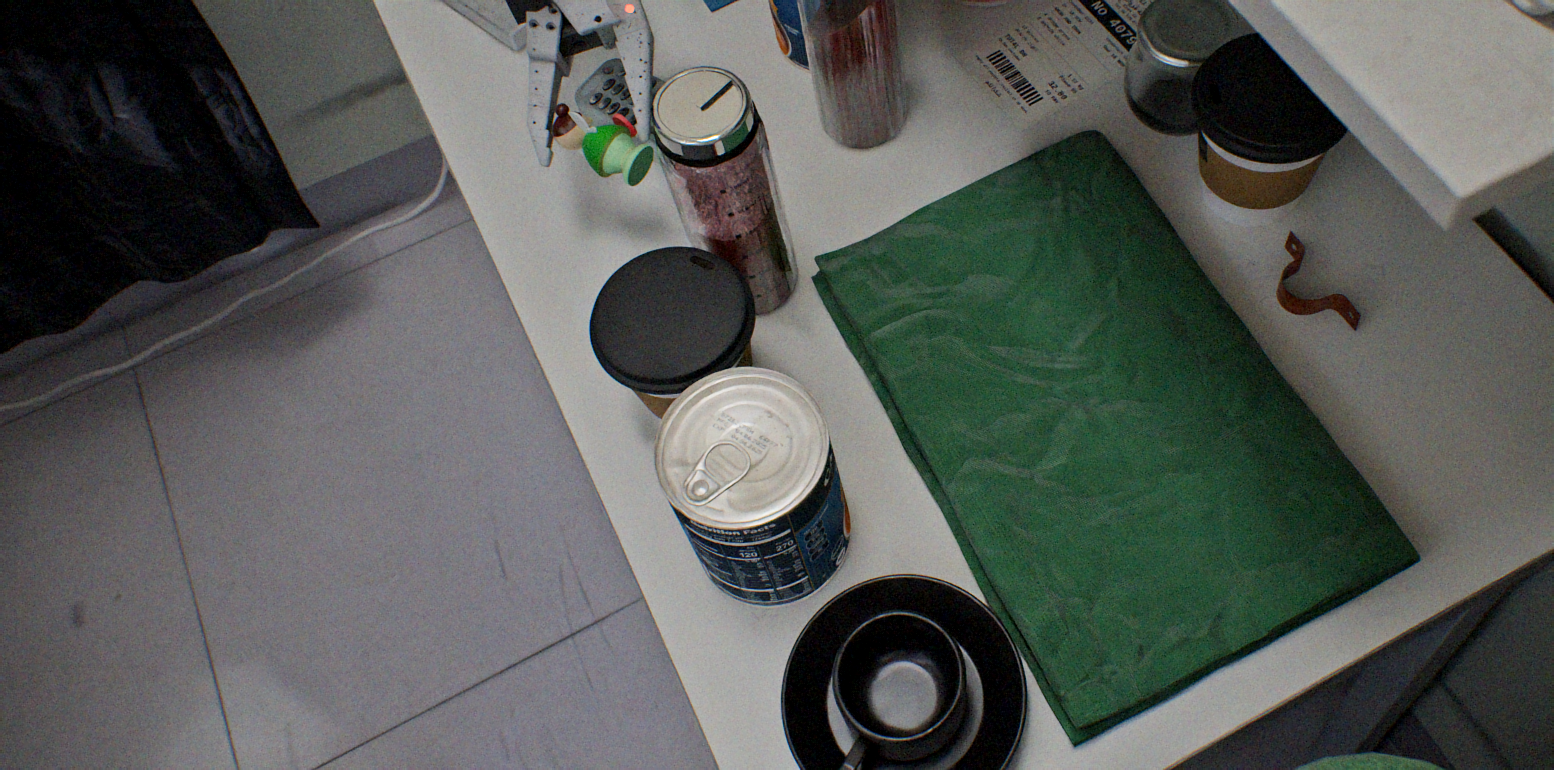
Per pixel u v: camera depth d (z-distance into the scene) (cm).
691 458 68.9
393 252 184.4
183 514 166.9
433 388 173.0
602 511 162.4
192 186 142.6
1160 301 80.8
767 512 67.0
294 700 154.0
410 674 154.3
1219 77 79.9
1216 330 79.9
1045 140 91.2
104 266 147.2
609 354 73.7
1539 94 39.2
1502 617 109.8
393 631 157.1
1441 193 38.5
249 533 164.9
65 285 144.7
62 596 162.8
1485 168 38.1
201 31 131.5
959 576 76.2
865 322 82.3
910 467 79.8
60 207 139.5
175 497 168.2
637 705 150.3
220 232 148.6
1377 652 72.8
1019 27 96.3
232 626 159.1
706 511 67.3
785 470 68.1
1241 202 83.4
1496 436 78.0
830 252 85.5
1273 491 74.6
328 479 167.7
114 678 157.1
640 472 81.1
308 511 165.7
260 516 165.9
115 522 167.2
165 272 148.8
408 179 185.4
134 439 172.8
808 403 69.9
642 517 79.6
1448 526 75.5
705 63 97.1
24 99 127.6
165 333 180.6
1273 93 78.9
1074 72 93.8
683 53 97.8
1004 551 73.7
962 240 85.4
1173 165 89.3
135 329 181.3
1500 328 81.4
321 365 176.1
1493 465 77.1
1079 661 70.9
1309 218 86.3
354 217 186.1
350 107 172.0
